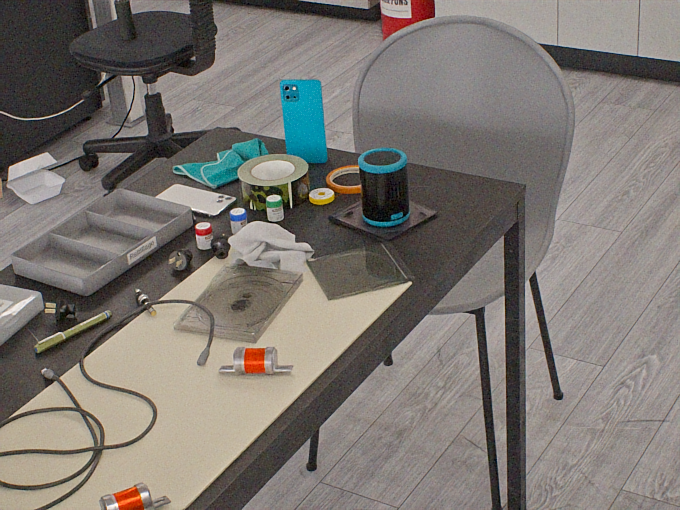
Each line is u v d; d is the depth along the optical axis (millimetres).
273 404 1801
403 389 3091
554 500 2712
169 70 3932
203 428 1766
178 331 1982
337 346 1913
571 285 3434
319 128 2425
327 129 4412
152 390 1852
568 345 3196
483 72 2740
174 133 4165
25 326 2036
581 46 4576
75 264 2188
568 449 2852
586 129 4254
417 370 3154
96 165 4274
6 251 3837
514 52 2695
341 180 2390
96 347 1968
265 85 4792
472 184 2336
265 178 2379
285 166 2365
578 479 2763
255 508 2763
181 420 1786
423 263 2109
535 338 3233
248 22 5398
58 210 4042
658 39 4415
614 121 4291
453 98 2779
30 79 4315
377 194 2173
